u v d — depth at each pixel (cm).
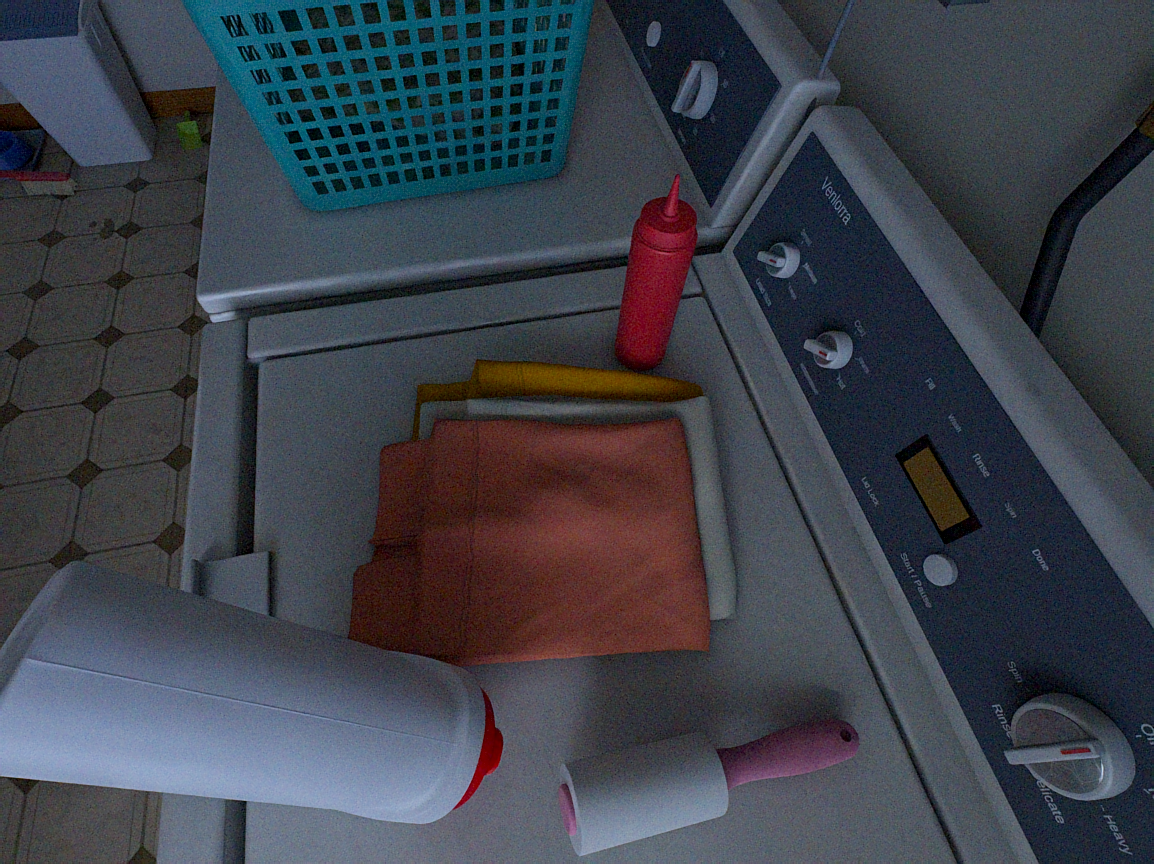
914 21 61.7
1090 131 47.2
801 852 40.8
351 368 59.0
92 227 193.1
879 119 68.9
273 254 66.2
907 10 62.3
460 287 69.9
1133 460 48.5
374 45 74.0
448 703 36.5
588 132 79.4
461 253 67.5
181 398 163.0
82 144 199.9
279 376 58.2
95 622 25.1
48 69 178.0
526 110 64.6
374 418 56.3
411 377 58.7
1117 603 35.0
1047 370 41.1
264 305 65.8
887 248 48.3
